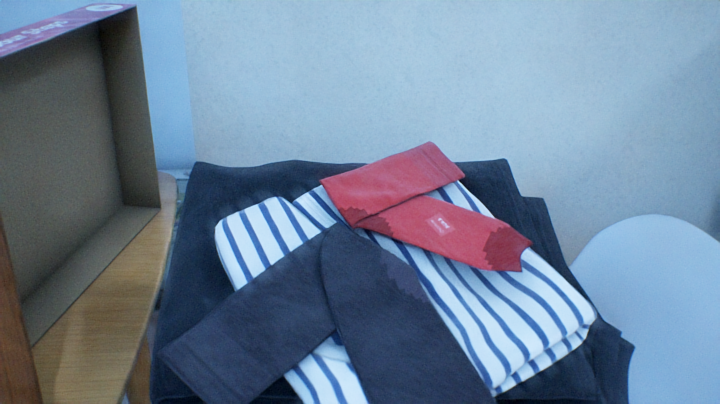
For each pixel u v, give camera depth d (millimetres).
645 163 1056
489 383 513
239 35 924
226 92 954
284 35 929
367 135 998
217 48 928
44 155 775
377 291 542
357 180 630
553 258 650
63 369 654
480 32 951
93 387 631
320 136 992
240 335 516
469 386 496
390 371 501
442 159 659
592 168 1052
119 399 620
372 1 921
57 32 699
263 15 916
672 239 789
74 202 843
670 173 1067
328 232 584
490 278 602
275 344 512
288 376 517
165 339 559
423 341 520
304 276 556
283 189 679
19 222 737
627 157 1049
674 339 759
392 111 986
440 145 1014
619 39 973
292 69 949
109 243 872
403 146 1010
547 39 964
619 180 1064
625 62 988
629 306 840
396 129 998
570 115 1013
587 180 1059
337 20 928
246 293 544
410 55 956
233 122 972
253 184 683
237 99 959
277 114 973
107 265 824
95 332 707
